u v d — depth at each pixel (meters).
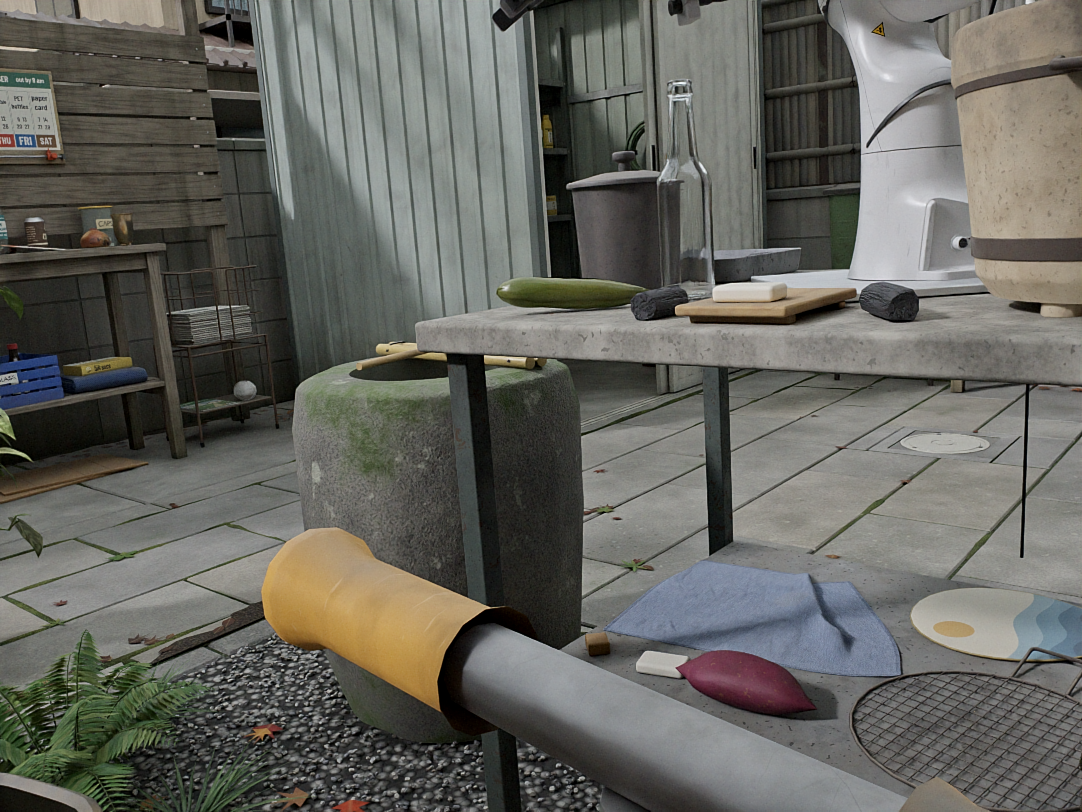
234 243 4.296
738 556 1.496
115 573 2.311
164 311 3.413
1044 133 0.687
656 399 3.951
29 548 2.556
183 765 1.437
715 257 1.502
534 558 1.420
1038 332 0.666
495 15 1.040
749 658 1.044
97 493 3.087
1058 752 0.914
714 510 1.553
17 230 3.378
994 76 0.712
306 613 0.273
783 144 4.663
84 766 1.306
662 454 3.066
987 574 1.926
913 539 2.152
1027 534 2.129
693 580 1.409
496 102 3.261
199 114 3.886
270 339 4.482
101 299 3.846
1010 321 0.730
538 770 1.363
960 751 0.931
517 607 1.419
